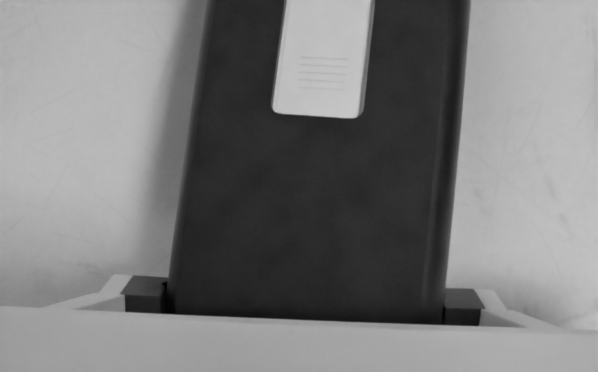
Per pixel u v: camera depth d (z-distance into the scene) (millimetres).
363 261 159
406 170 159
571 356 120
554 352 122
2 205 223
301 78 166
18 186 221
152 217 214
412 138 159
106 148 213
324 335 125
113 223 216
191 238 166
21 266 225
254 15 167
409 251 157
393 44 161
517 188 193
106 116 211
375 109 161
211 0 170
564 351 122
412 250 157
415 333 127
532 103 189
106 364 110
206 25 170
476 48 189
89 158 214
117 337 120
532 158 191
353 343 122
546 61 186
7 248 225
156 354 115
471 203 196
